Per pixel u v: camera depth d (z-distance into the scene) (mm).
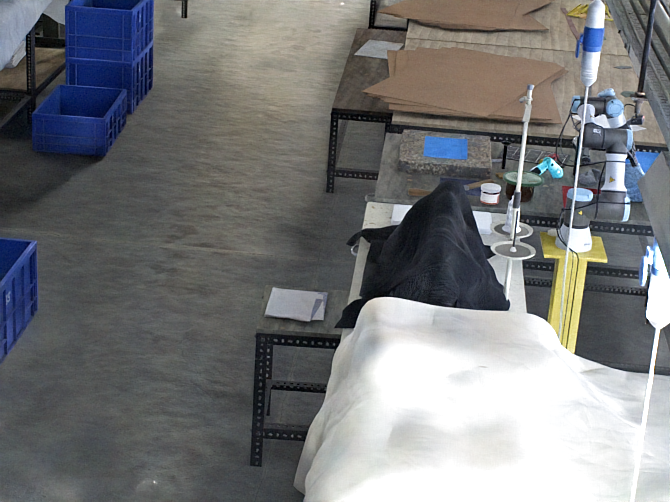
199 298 6080
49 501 4557
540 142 6046
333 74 9580
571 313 5012
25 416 5053
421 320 3670
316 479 3310
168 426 5049
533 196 5279
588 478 3277
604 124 6201
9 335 5513
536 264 6255
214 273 6338
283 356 5617
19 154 7670
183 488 4677
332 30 10748
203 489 4679
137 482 4694
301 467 3638
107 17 8241
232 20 10850
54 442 4899
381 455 3228
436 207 4425
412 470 3170
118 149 7849
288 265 6475
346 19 11115
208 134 8197
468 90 6453
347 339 3879
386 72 7945
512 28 7731
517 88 6536
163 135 8129
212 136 8167
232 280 6279
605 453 3350
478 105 6236
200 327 5816
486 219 4972
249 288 6209
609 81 6890
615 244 6970
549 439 3390
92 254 6454
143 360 5512
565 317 5019
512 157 5689
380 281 4433
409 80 6550
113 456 4837
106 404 5170
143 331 5749
